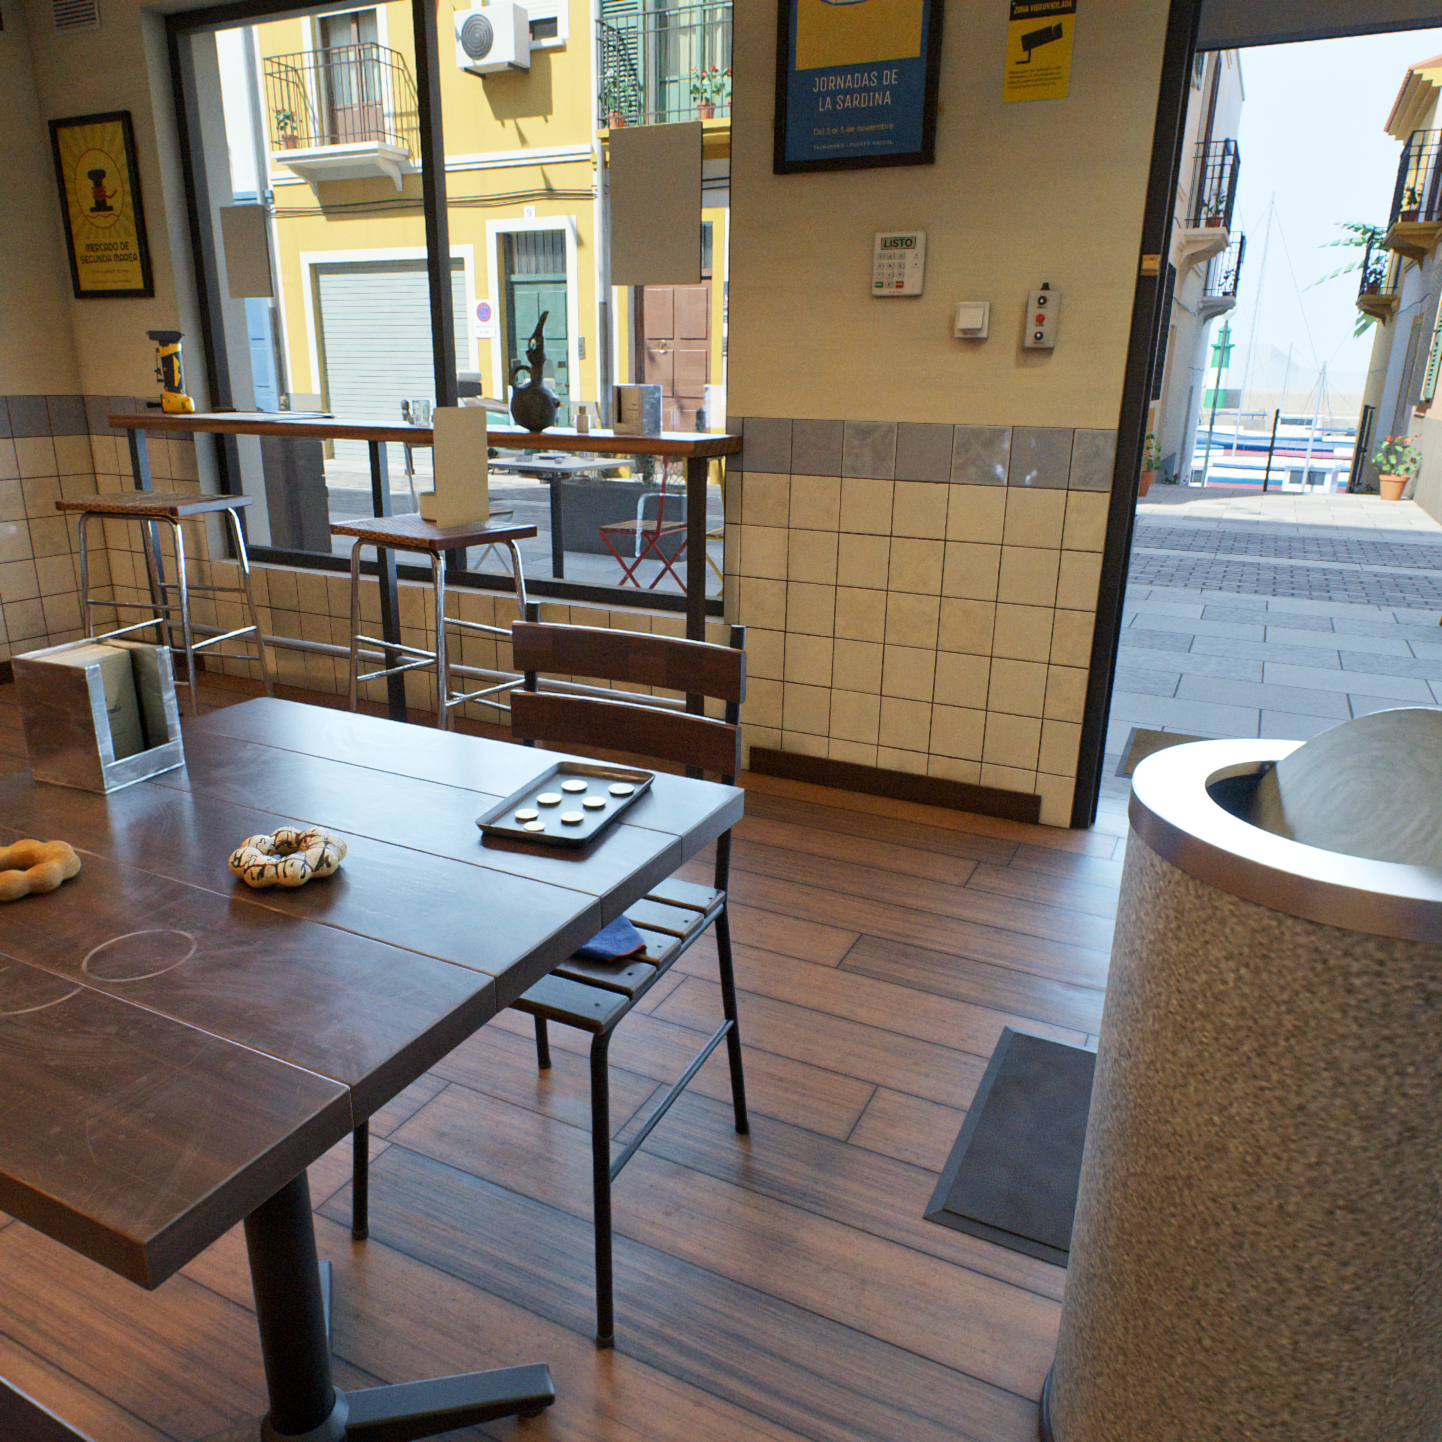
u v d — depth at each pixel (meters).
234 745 1.236
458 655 3.741
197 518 4.139
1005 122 2.560
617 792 1.098
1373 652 4.947
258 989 0.752
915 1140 1.733
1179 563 7.300
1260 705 4.105
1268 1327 0.952
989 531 2.827
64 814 1.039
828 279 2.841
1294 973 0.867
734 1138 1.731
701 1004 2.098
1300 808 1.032
